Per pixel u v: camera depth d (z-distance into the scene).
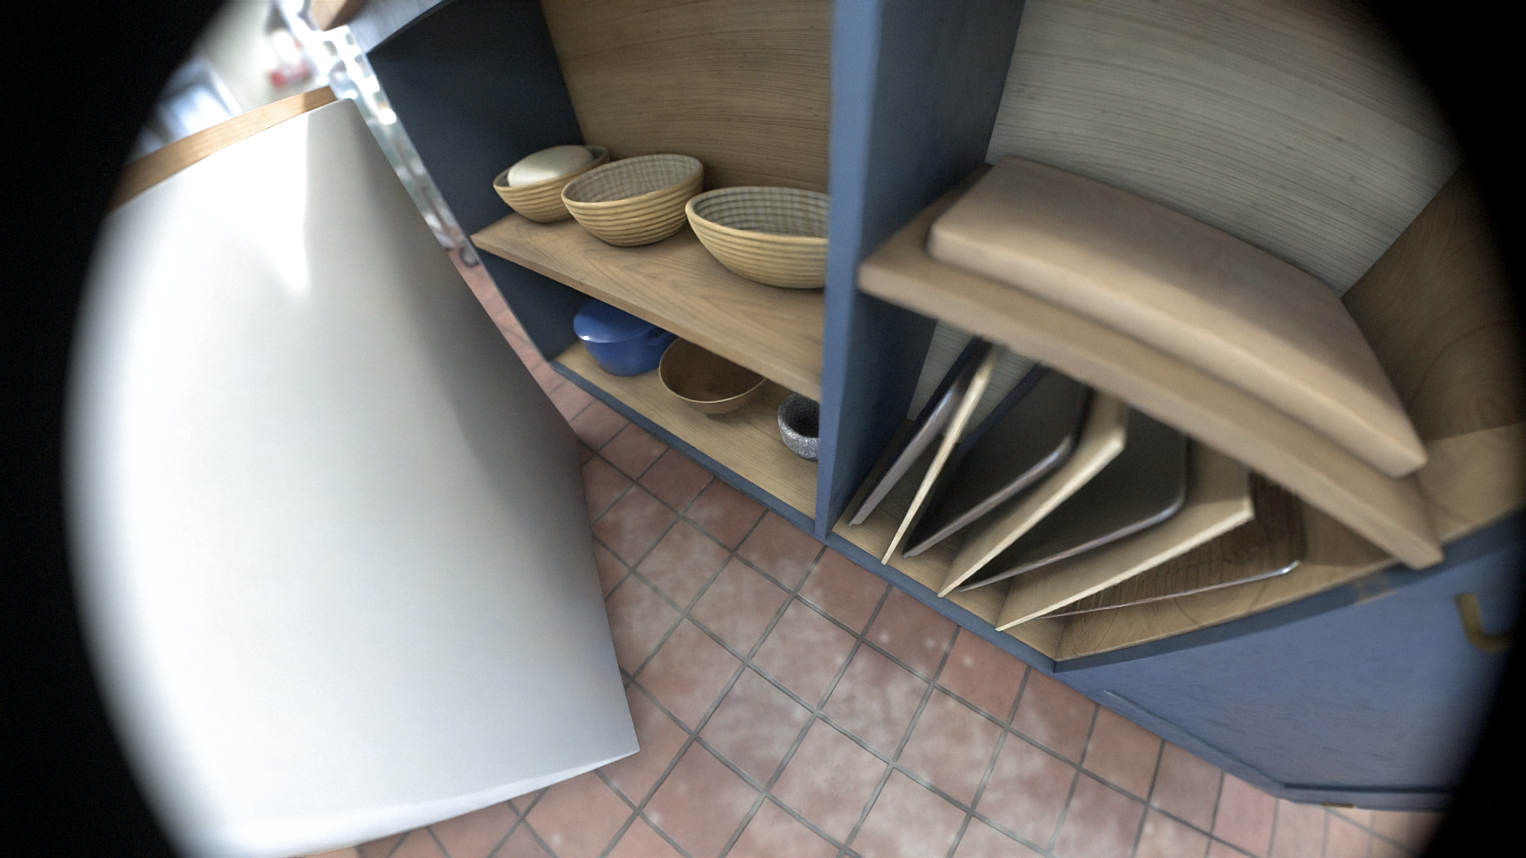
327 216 0.271
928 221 0.286
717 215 0.484
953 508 0.566
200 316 0.144
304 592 0.182
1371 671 0.184
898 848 0.493
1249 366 0.172
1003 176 0.302
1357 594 0.166
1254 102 0.210
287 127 0.218
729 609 0.710
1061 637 0.547
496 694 0.328
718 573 0.749
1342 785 0.279
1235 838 0.433
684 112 0.544
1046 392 0.465
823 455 0.445
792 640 0.678
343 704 0.178
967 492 0.547
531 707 0.371
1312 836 0.401
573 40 0.522
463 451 0.435
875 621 0.695
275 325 0.204
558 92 0.606
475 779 0.252
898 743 0.581
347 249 0.297
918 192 0.271
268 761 0.120
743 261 0.429
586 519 0.795
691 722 0.601
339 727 0.169
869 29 0.137
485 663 0.333
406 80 0.408
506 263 0.709
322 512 0.215
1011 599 0.561
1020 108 0.330
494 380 0.583
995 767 0.551
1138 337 0.205
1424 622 0.134
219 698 0.110
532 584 0.486
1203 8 0.187
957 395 0.333
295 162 0.230
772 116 0.482
